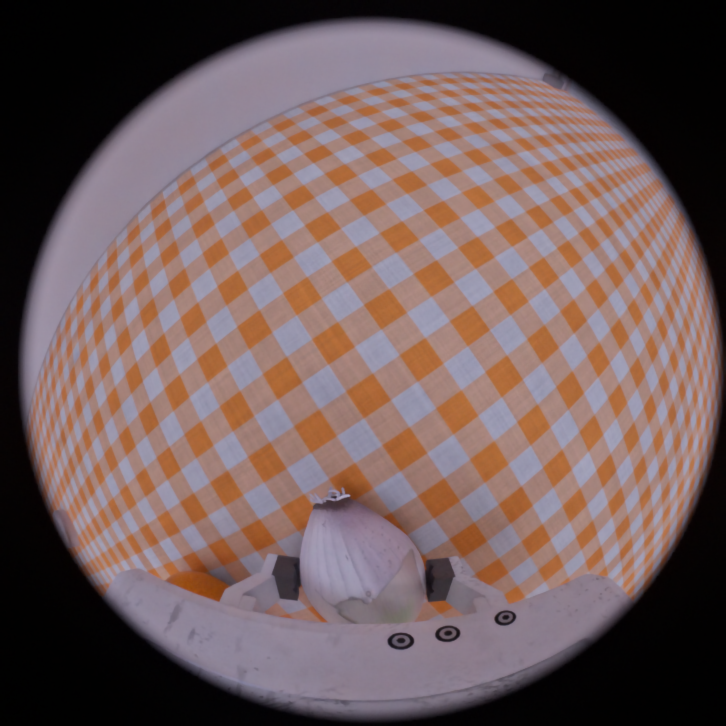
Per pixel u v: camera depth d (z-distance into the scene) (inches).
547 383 5.99
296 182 6.92
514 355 6.11
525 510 5.65
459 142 6.98
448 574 4.19
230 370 6.31
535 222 6.52
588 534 5.40
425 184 6.75
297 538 5.78
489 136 7.02
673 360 5.82
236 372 6.30
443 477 5.85
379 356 6.22
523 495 5.70
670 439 5.50
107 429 6.27
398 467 5.92
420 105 7.32
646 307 6.10
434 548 5.64
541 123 7.22
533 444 5.84
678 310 6.02
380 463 5.94
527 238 6.46
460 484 5.81
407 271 6.43
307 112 7.45
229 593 3.22
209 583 4.55
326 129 7.22
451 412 6.01
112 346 6.59
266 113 7.20
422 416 6.03
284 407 6.16
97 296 6.91
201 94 4.47
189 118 5.22
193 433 6.16
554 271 6.32
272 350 6.32
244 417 6.16
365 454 5.98
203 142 6.75
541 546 5.48
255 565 5.70
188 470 6.05
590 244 6.41
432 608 5.40
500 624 2.48
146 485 6.02
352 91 7.59
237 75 4.53
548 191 6.67
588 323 6.12
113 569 5.56
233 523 5.86
